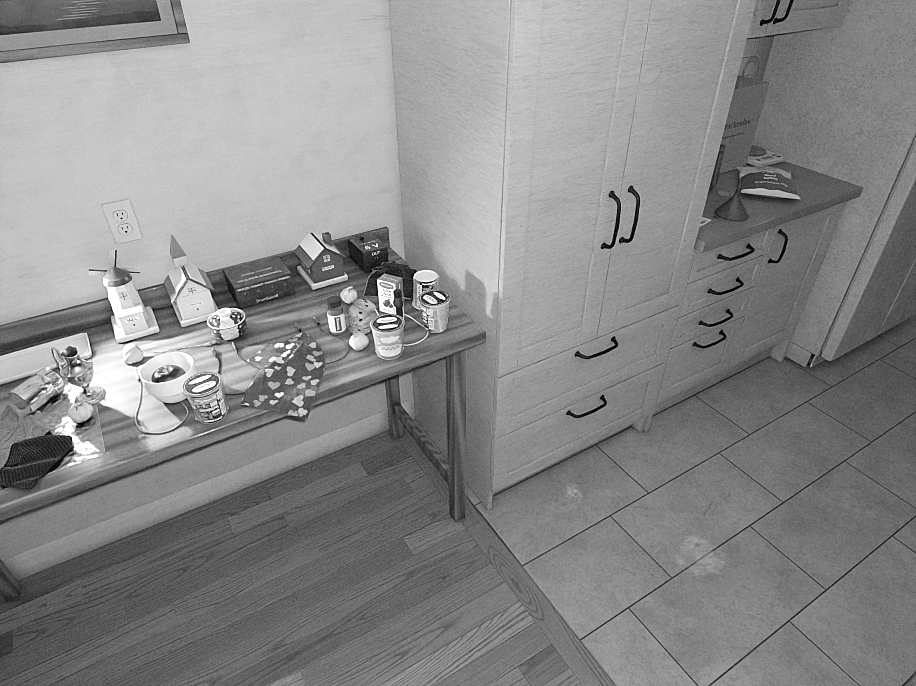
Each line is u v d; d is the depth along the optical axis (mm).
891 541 2098
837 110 2387
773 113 2617
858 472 2357
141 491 2074
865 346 3035
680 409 2660
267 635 1837
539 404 2019
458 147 1588
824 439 2505
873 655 1776
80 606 1912
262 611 1901
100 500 2005
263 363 1535
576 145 1514
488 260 1640
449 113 1573
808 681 1718
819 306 2717
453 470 2018
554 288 1753
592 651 1795
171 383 1356
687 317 2237
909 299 2895
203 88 1539
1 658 1776
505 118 1375
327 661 1773
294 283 1864
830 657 1773
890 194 2329
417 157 1809
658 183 1756
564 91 1408
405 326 1671
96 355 1567
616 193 1671
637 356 2192
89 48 1358
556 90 1394
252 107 1625
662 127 1644
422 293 1630
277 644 1815
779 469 2373
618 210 1652
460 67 1461
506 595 1944
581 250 1729
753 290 2401
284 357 1531
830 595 1935
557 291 1767
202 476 2180
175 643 1816
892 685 1706
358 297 1796
